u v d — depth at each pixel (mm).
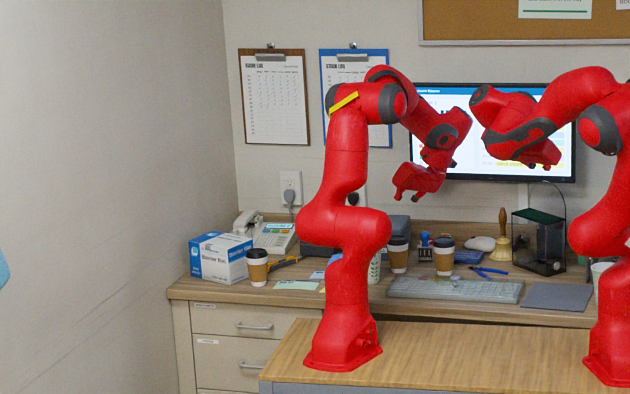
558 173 3790
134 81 3509
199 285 3760
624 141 2798
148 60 3585
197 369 3829
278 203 4216
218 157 4086
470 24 3822
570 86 2891
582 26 3723
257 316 3709
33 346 3071
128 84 3476
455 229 4026
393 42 3928
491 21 3800
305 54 4030
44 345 3118
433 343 3286
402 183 3616
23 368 3034
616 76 3749
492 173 3854
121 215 3467
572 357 3160
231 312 3733
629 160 2817
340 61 3983
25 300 3027
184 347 3820
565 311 3415
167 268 3758
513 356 3183
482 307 3472
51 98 3100
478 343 3271
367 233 3109
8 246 2948
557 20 3740
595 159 3841
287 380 3139
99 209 3348
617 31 3697
